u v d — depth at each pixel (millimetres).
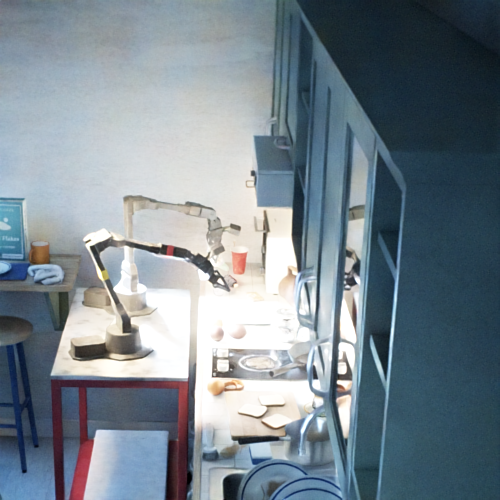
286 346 4307
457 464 1698
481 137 1613
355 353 2009
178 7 4816
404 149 1536
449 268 1583
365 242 1908
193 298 5309
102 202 5142
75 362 4092
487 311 1606
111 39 4870
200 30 4850
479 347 1627
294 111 3699
